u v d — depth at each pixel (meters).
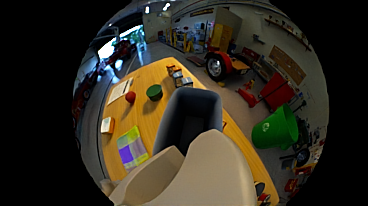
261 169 0.191
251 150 0.247
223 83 1.667
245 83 1.980
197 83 0.420
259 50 1.957
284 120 0.483
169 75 0.437
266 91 1.391
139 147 0.198
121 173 0.108
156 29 5.653
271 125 0.709
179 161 0.064
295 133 0.434
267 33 0.991
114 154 0.145
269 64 1.687
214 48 1.727
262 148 0.923
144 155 0.189
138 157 0.178
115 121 0.234
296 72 0.868
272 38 0.984
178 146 0.236
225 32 1.668
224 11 0.917
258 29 1.173
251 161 0.220
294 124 0.512
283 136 0.472
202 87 0.405
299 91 1.036
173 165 0.052
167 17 4.430
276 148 0.973
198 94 0.208
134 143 0.204
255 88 1.945
